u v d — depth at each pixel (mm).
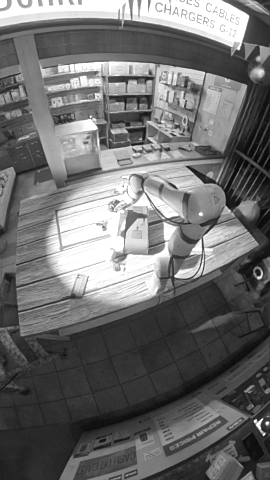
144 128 4023
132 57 834
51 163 1362
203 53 875
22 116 2677
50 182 3069
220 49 830
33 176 3240
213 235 1225
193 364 1372
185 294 1830
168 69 2220
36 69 705
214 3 503
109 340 1532
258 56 819
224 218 1338
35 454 759
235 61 947
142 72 2531
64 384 1234
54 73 2232
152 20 586
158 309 1733
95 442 735
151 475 370
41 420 978
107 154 1893
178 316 1682
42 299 917
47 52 646
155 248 1149
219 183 2438
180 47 819
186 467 373
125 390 1235
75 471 458
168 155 1914
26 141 2787
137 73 2527
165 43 780
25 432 875
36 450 784
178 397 1179
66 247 1141
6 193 2569
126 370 1356
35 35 533
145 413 1043
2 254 2080
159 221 1294
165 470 379
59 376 1277
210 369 1325
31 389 1156
